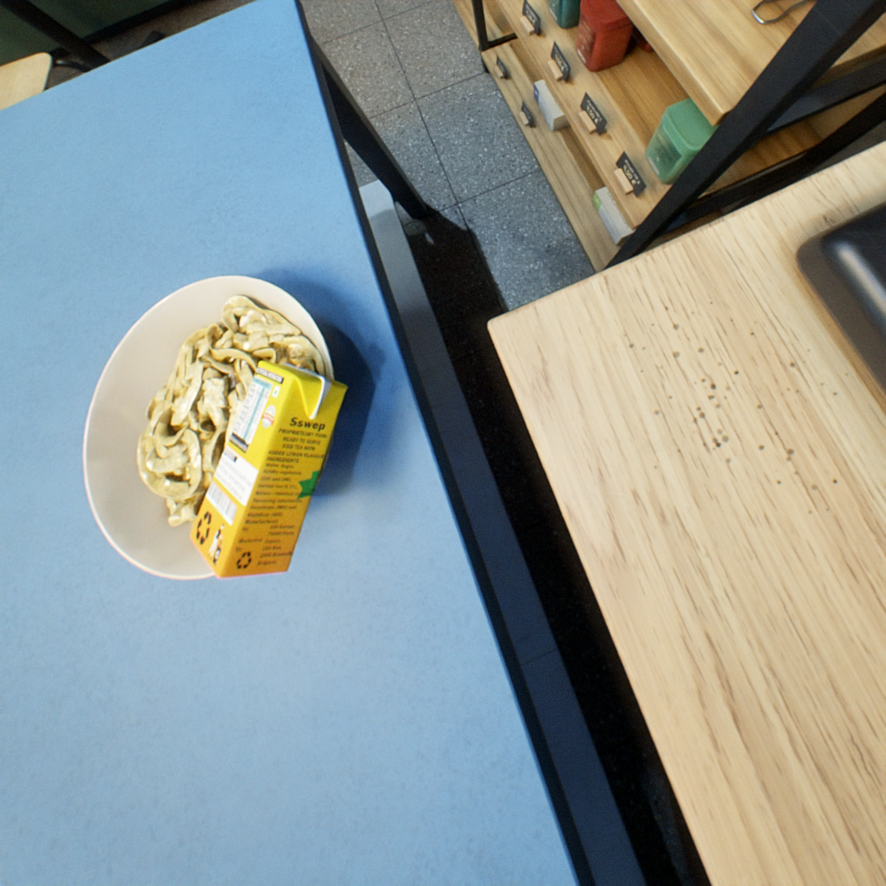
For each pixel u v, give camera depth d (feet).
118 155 1.499
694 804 0.478
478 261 3.834
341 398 0.873
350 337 1.150
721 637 0.541
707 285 0.731
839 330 0.676
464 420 2.649
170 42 1.707
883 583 0.542
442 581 0.907
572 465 0.647
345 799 0.773
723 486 0.611
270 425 0.772
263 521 0.721
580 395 0.686
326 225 1.292
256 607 0.920
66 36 4.445
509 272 3.763
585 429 0.665
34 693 0.889
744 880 0.447
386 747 0.799
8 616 0.957
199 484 0.925
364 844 0.743
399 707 0.824
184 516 0.894
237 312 1.073
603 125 2.215
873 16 0.699
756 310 0.705
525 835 0.727
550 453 0.657
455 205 4.075
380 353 1.125
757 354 0.678
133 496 0.930
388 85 4.739
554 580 2.838
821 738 0.489
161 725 0.847
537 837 0.724
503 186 4.098
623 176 2.164
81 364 1.199
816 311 0.692
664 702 0.521
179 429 0.999
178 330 1.098
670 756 0.499
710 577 0.569
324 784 0.785
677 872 2.199
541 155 3.751
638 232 2.116
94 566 0.984
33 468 1.093
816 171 2.347
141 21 5.662
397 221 3.248
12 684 0.900
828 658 0.518
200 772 0.809
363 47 5.011
